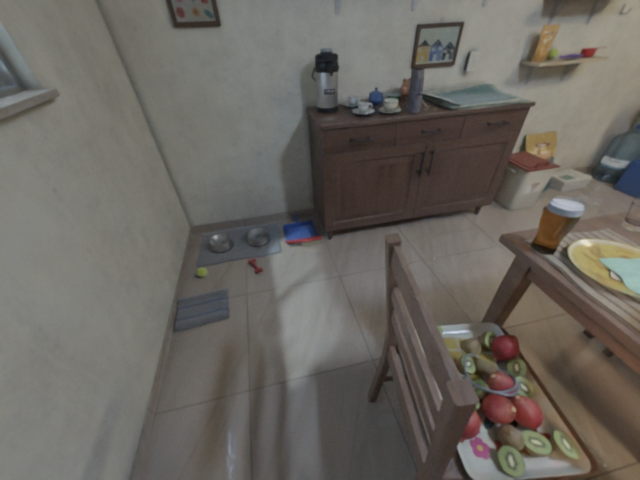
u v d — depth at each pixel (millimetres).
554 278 767
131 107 1553
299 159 2111
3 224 705
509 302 1006
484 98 1855
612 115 2528
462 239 2104
